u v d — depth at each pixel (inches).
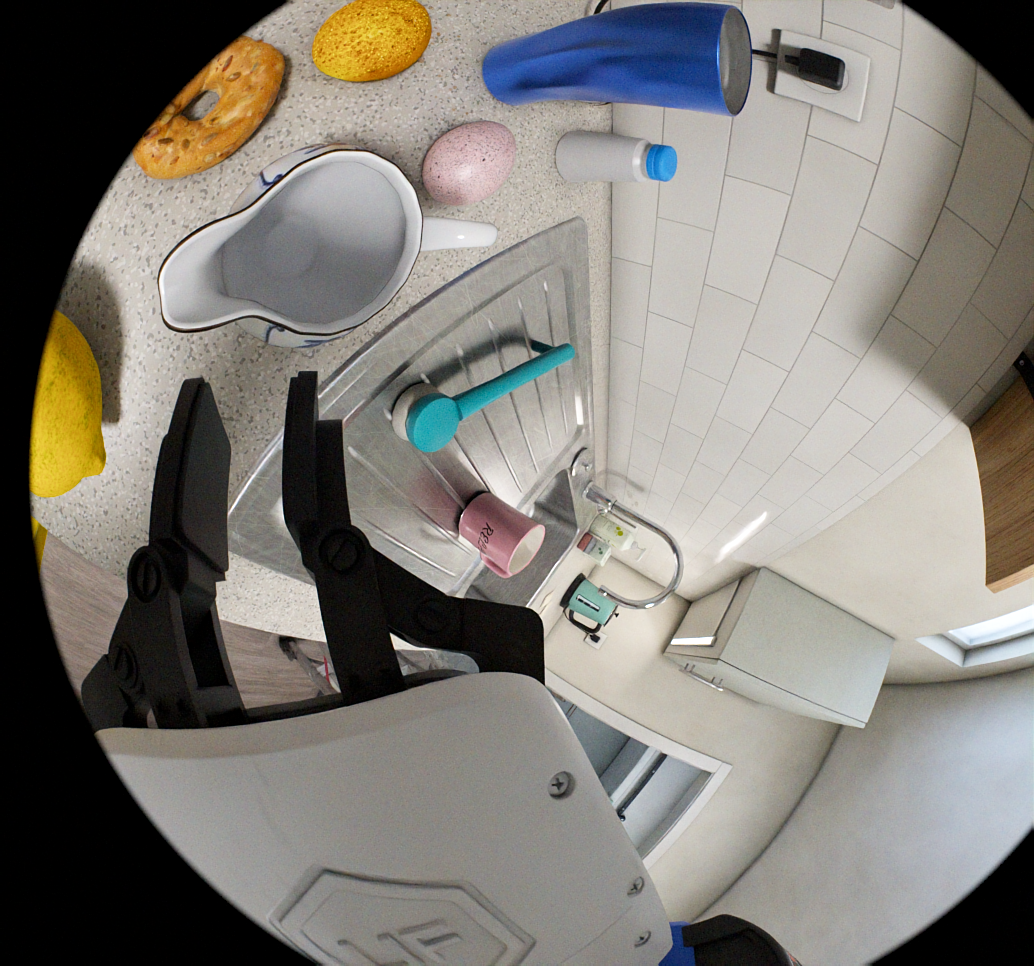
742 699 50.59
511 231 9.45
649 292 16.39
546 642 58.26
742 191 9.22
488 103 4.97
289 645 37.01
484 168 5.12
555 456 23.39
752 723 47.68
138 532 2.06
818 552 25.51
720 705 50.45
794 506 22.77
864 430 14.21
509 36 3.04
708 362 18.00
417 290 7.89
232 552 5.24
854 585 25.35
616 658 56.53
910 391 10.69
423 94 3.46
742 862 28.84
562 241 11.81
